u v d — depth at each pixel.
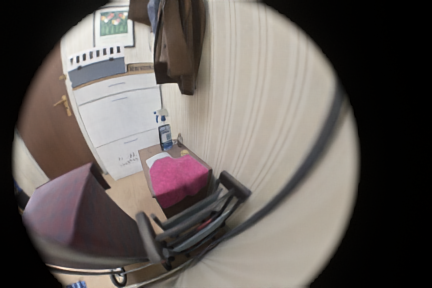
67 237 0.057
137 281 0.301
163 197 0.390
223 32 0.156
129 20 0.294
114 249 0.147
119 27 0.308
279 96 0.152
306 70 0.064
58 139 0.538
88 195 0.152
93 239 0.104
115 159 0.859
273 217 0.125
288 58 0.082
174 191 0.406
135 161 1.007
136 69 0.563
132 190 0.905
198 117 0.489
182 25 0.175
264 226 0.132
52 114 0.389
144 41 0.535
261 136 0.245
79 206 0.110
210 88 0.340
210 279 0.087
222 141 0.405
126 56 0.561
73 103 0.504
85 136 0.745
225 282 0.059
